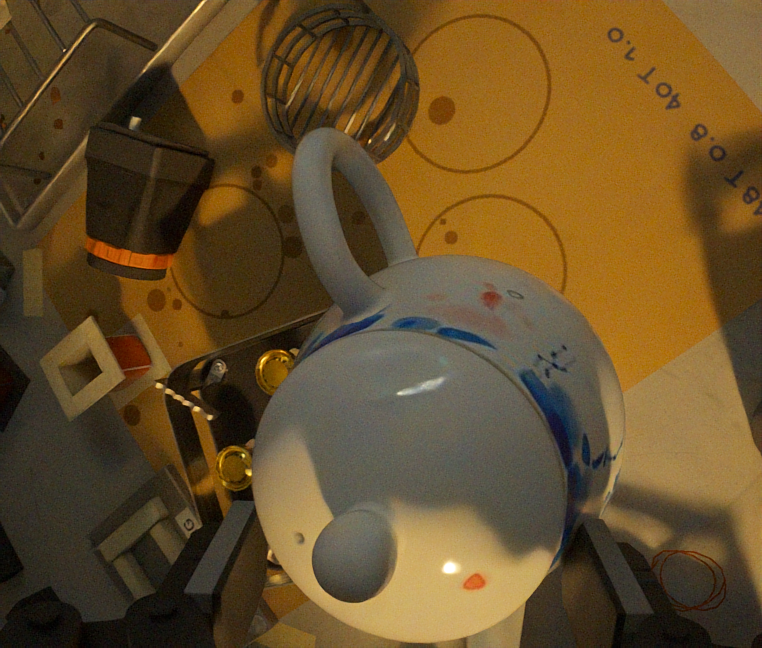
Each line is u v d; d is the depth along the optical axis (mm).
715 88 305
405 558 117
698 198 310
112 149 359
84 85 427
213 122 398
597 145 325
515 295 152
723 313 309
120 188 363
